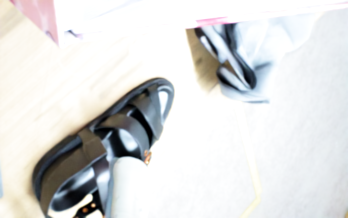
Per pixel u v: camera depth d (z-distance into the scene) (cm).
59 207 72.9
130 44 75.4
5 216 71.9
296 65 257.7
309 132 285.9
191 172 235.0
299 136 281.0
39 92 68.7
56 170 68.6
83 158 68.3
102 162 67.8
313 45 261.1
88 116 75.0
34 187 71.7
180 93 85.1
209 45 79.8
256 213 279.8
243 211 271.4
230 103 93.8
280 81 253.9
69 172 67.5
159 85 80.0
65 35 33.8
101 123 74.9
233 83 81.5
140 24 36.7
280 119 264.6
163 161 87.9
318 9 48.2
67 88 71.2
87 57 71.6
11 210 72.2
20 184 71.7
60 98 71.1
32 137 70.4
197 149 232.3
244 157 256.2
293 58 254.3
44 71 68.2
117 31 35.1
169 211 234.4
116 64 75.0
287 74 255.6
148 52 78.0
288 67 254.2
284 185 288.1
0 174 17.0
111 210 15.0
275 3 46.8
